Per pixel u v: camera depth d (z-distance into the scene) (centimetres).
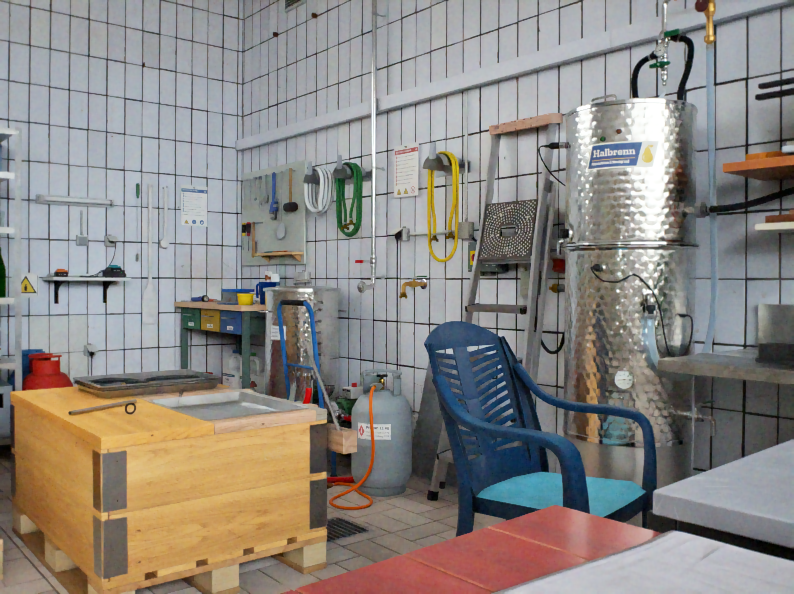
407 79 425.5
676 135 257.5
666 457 258.4
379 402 358.3
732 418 281.6
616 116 258.3
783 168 241.5
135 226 523.8
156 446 227.0
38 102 481.2
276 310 438.0
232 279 572.7
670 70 300.3
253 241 549.6
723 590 63.0
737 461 97.6
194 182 551.6
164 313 538.4
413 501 351.2
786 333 264.6
